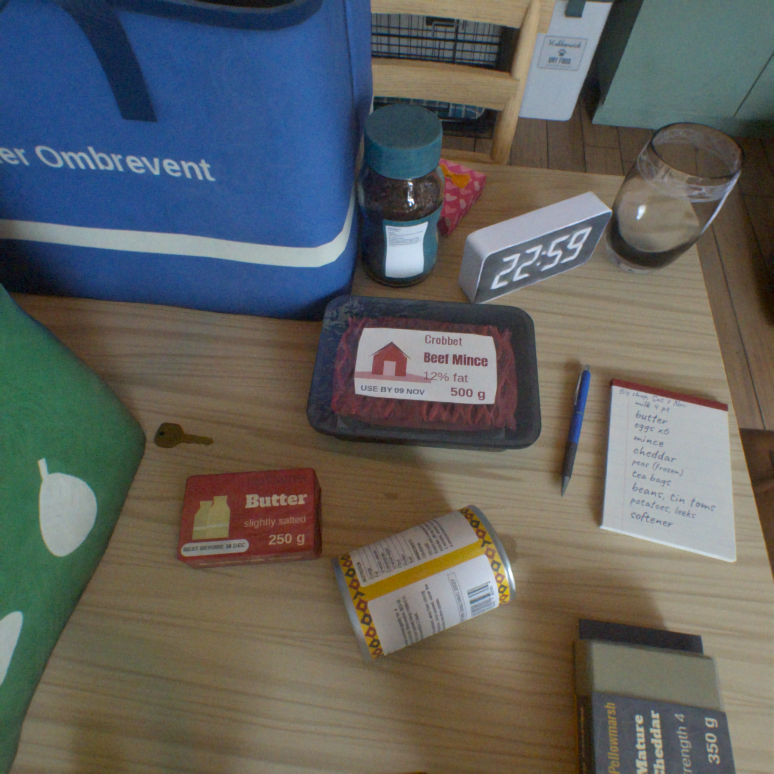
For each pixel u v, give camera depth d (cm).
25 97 32.6
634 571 39.4
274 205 38.1
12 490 29.4
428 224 46.4
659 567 39.6
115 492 39.6
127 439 40.3
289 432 44.9
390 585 31.8
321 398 42.5
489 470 43.4
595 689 32.6
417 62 76.5
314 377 42.2
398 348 43.7
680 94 175.1
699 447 44.0
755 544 40.6
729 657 36.5
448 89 77.9
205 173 36.5
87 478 35.8
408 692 35.2
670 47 163.1
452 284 53.8
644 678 32.9
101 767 32.9
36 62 30.7
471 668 36.0
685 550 40.3
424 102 189.4
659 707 32.0
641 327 51.3
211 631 36.9
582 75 178.9
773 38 157.4
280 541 36.3
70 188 39.1
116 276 47.9
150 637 36.7
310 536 36.5
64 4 26.5
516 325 46.7
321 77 31.5
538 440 44.9
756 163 183.1
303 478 38.6
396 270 50.5
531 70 179.4
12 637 31.1
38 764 32.9
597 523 41.3
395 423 41.4
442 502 42.0
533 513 41.6
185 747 33.4
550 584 38.9
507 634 37.1
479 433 41.8
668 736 31.2
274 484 38.4
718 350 50.0
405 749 33.6
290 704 34.7
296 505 37.6
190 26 28.0
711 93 173.6
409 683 35.4
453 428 41.1
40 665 34.5
